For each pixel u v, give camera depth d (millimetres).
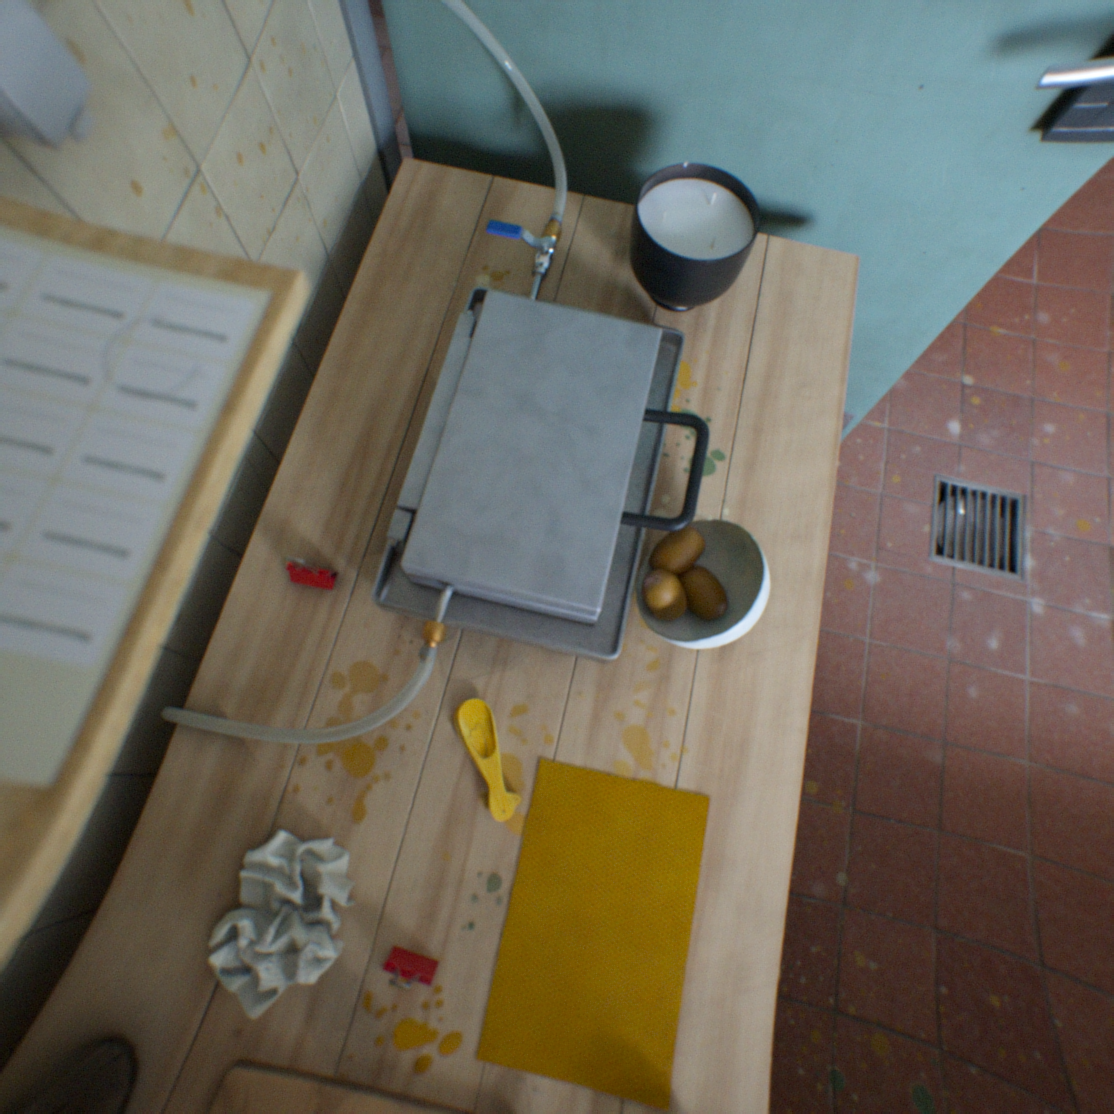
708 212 920
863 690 1681
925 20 866
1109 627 1754
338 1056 717
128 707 368
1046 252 2121
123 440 402
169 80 669
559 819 794
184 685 936
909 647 1717
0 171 539
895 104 950
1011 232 1093
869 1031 1458
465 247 1039
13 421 403
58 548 380
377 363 972
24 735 349
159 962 737
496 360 866
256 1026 723
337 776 800
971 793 1614
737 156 1076
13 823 339
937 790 1613
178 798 786
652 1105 713
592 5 919
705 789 812
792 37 902
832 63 919
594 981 744
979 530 1941
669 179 932
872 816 1591
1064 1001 1500
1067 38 876
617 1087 716
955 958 1507
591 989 742
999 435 1915
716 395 978
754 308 1026
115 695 358
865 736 1645
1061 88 915
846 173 1060
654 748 824
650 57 963
